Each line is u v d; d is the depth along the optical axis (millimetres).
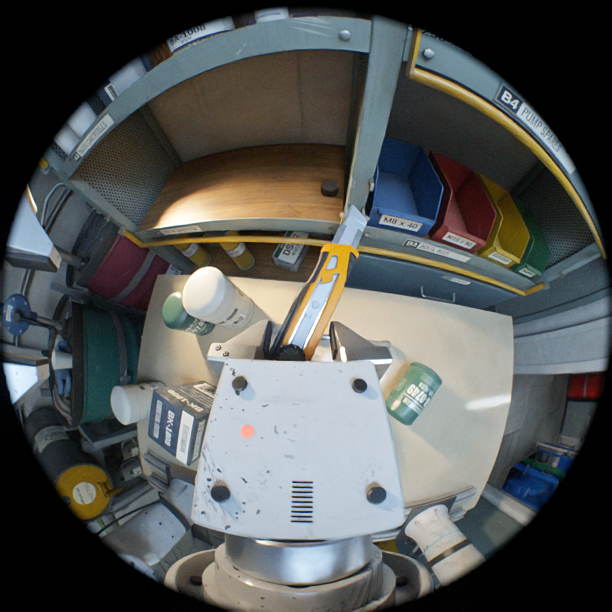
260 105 319
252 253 794
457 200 368
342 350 92
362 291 468
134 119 193
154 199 465
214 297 303
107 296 536
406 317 445
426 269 424
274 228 403
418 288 551
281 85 251
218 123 368
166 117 279
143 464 365
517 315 680
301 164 428
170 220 415
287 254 691
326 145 454
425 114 252
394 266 452
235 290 363
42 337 284
